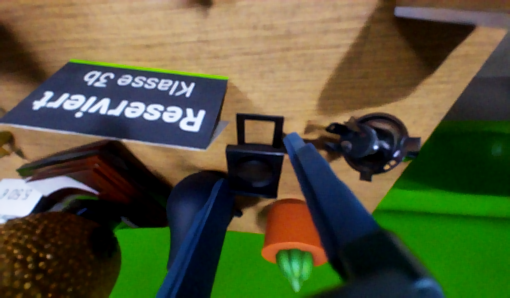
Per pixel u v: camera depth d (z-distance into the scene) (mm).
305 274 162
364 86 117
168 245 632
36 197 233
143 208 204
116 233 681
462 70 104
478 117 505
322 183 60
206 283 75
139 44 115
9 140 199
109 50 120
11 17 113
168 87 115
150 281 551
